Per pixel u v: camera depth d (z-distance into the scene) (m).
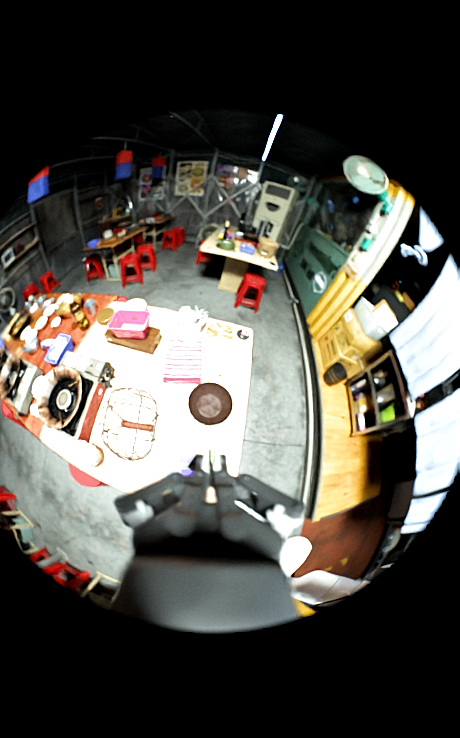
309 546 0.191
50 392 0.443
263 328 2.019
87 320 0.733
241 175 1.559
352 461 1.055
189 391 0.672
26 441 0.803
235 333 0.827
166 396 0.645
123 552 0.597
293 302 2.388
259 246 1.544
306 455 1.289
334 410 1.305
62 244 1.666
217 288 2.301
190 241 3.258
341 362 1.362
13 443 0.692
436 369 0.263
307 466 1.208
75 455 0.355
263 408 1.493
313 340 1.715
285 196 1.526
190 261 2.673
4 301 0.780
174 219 3.115
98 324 0.764
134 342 0.669
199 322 0.748
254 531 0.054
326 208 1.614
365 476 0.966
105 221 2.218
